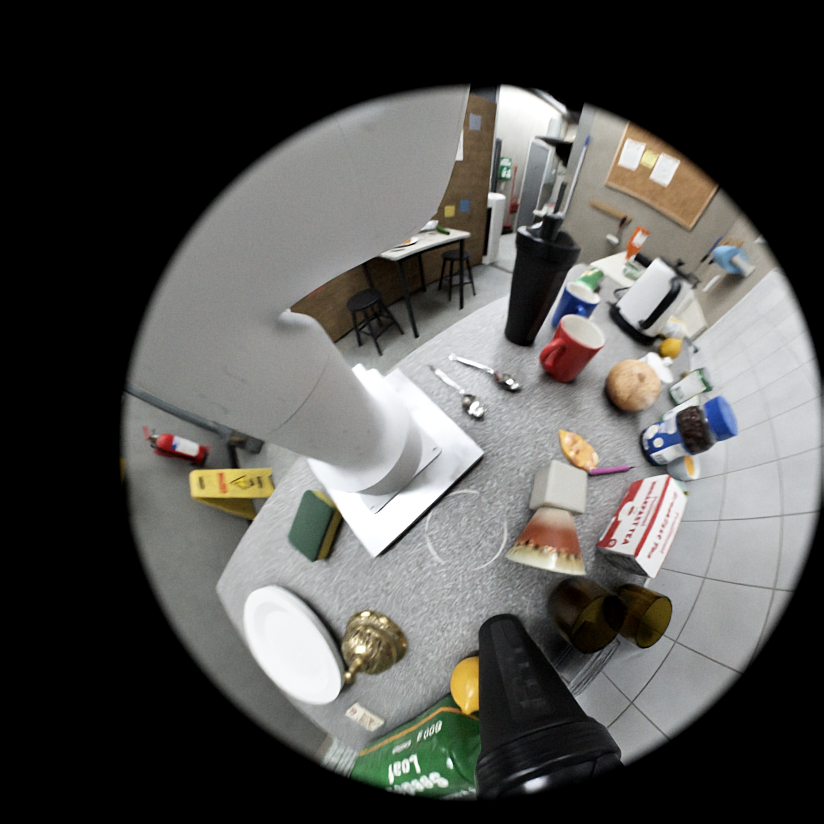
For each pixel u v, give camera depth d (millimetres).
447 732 76
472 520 236
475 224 1435
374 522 212
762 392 120
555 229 129
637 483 243
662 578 182
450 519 235
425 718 104
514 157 1182
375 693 132
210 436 804
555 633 185
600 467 267
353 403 112
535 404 295
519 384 293
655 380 224
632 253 689
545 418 288
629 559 166
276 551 193
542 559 149
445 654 171
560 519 180
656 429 246
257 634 114
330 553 206
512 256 2240
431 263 1564
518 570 217
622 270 583
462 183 910
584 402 303
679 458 239
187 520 350
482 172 866
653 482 208
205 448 622
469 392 295
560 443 276
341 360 98
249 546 185
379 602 191
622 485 259
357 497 221
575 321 254
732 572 84
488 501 245
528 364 321
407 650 169
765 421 108
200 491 440
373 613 182
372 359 1402
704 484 207
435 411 264
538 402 296
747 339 165
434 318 1585
